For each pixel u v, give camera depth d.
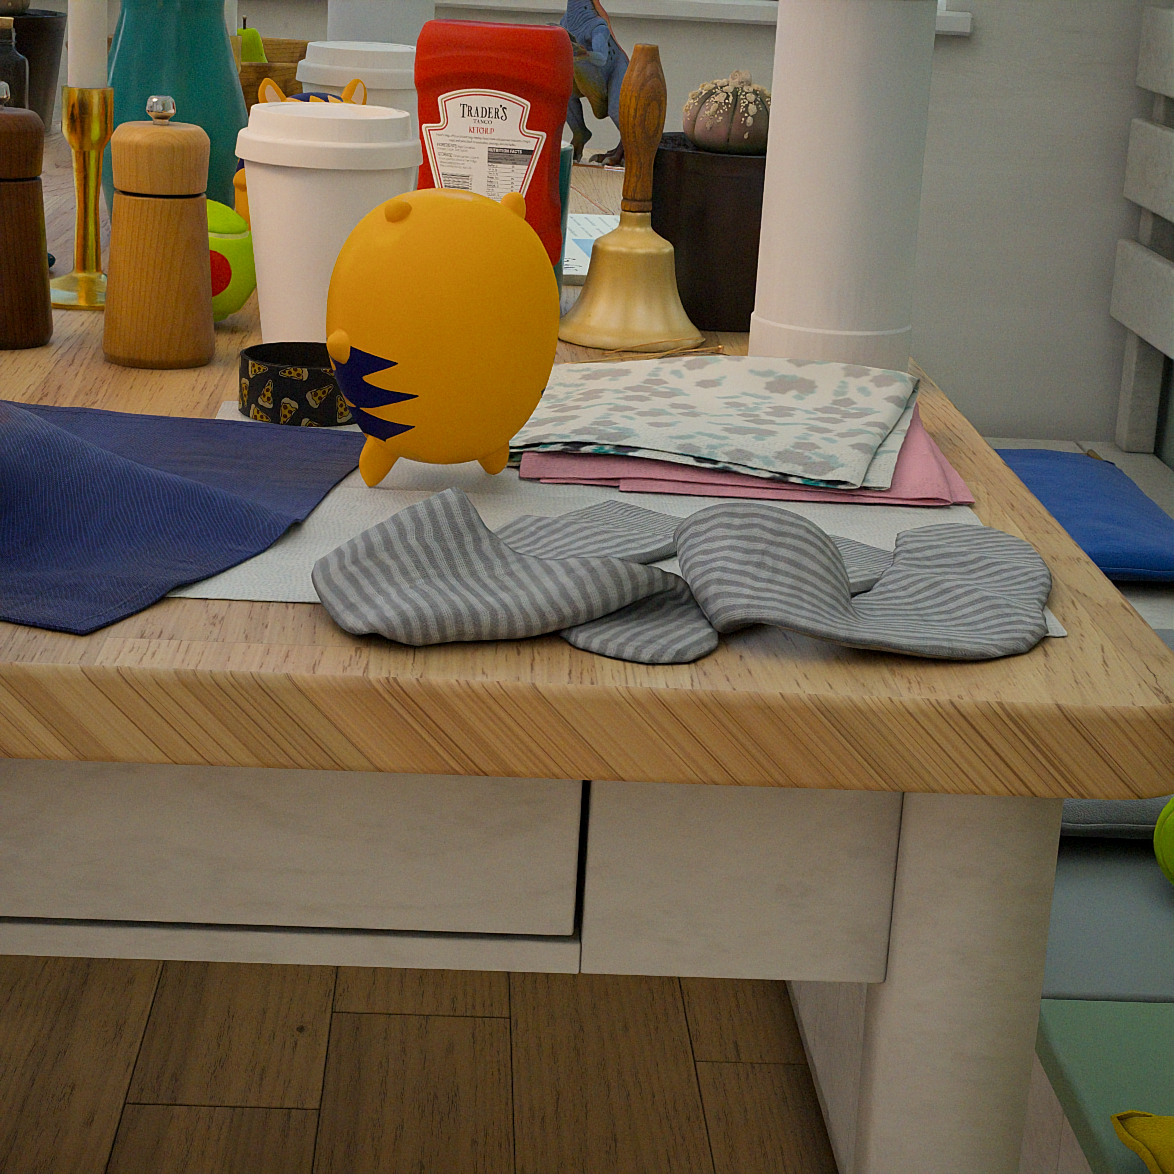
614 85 2.158
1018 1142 0.902
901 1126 0.898
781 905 0.888
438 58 1.332
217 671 0.792
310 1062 2.152
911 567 0.925
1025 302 2.596
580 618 0.839
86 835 0.867
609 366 1.209
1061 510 2.116
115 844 0.869
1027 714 0.804
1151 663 0.856
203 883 0.874
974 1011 0.886
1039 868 0.872
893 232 1.272
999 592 0.909
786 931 0.891
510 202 1.015
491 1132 2.053
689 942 0.890
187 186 1.224
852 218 1.262
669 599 0.868
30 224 1.259
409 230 0.983
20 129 1.242
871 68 1.242
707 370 1.190
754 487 1.051
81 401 1.160
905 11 1.240
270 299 1.239
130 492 0.933
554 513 1.003
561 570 0.848
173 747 0.795
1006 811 0.866
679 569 0.932
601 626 0.843
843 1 1.235
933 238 2.574
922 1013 0.885
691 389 1.171
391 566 0.844
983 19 2.516
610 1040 2.225
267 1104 2.076
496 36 1.323
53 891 0.873
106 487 0.930
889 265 1.276
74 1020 2.204
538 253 1.003
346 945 0.885
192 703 0.791
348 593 0.840
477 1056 2.182
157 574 0.879
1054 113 2.544
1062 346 2.611
